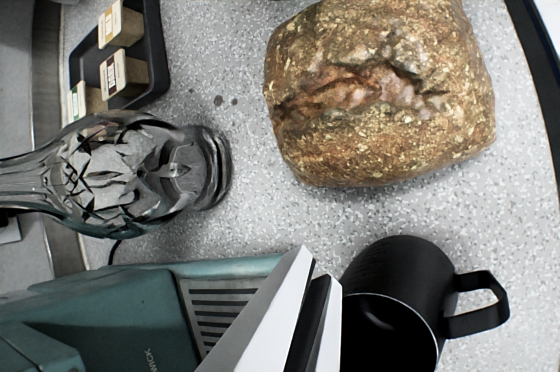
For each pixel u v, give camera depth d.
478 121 0.195
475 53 0.194
